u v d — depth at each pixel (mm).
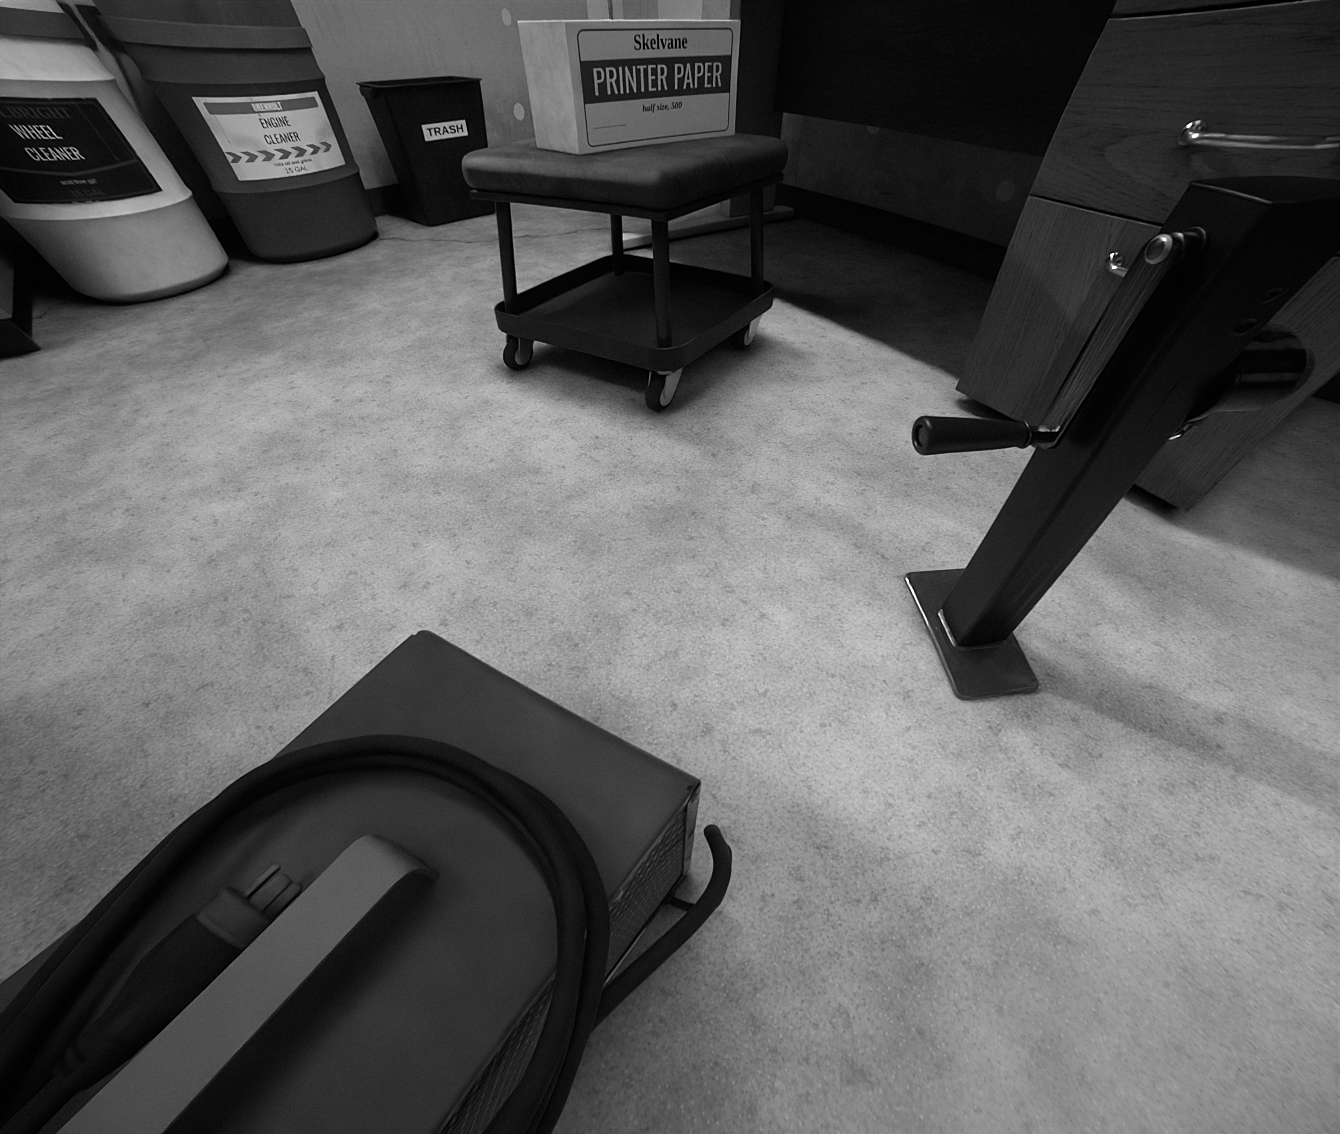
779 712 579
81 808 496
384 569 711
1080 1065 370
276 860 214
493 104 1816
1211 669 597
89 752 534
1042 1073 367
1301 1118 358
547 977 189
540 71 647
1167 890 444
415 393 995
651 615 663
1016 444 407
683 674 610
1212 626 639
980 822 494
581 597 680
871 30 1138
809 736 560
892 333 1153
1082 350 362
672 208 678
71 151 1139
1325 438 924
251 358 1124
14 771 520
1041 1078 365
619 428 908
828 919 442
